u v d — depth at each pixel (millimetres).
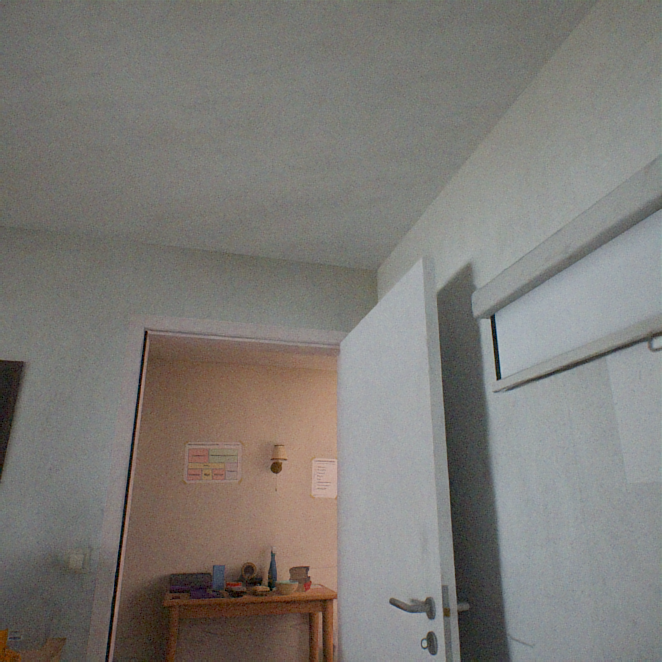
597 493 1113
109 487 2021
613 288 1066
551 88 1384
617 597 1040
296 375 4404
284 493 4087
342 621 2045
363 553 1880
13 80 1474
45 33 1329
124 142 1722
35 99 1542
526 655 1289
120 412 2113
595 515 1113
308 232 2277
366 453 1940
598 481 1113
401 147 1744
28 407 2040
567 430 1217
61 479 1994
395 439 1681
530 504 1323
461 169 1842
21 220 2186
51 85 1491
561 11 1268
